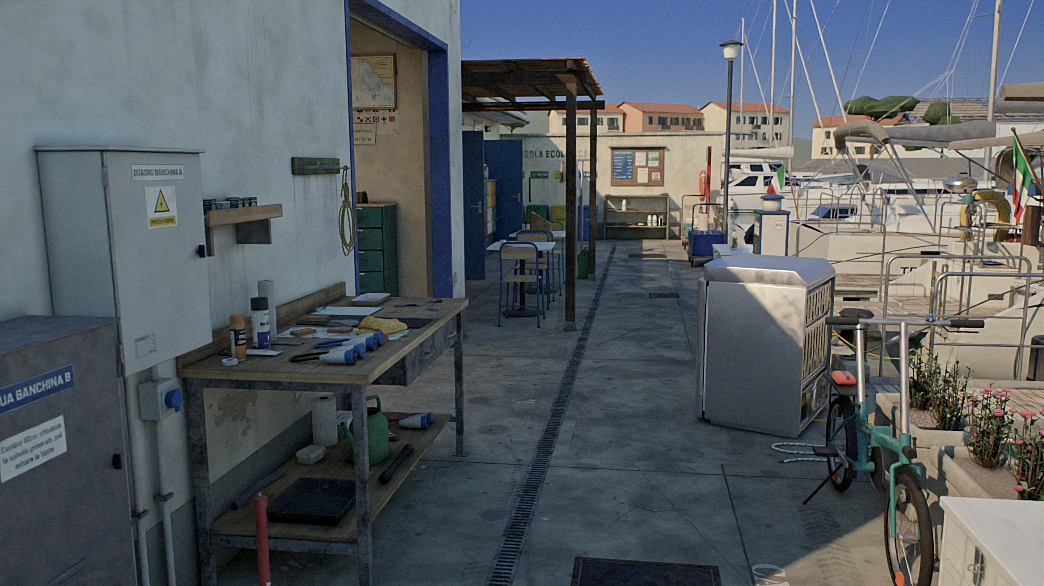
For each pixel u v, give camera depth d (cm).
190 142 286.7
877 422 399.4
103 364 203.8
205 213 292.4
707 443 452.0
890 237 1199.5
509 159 1443.3
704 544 331.5
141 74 258.0
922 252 1196.9
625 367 624.0
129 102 252.2
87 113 233.2
